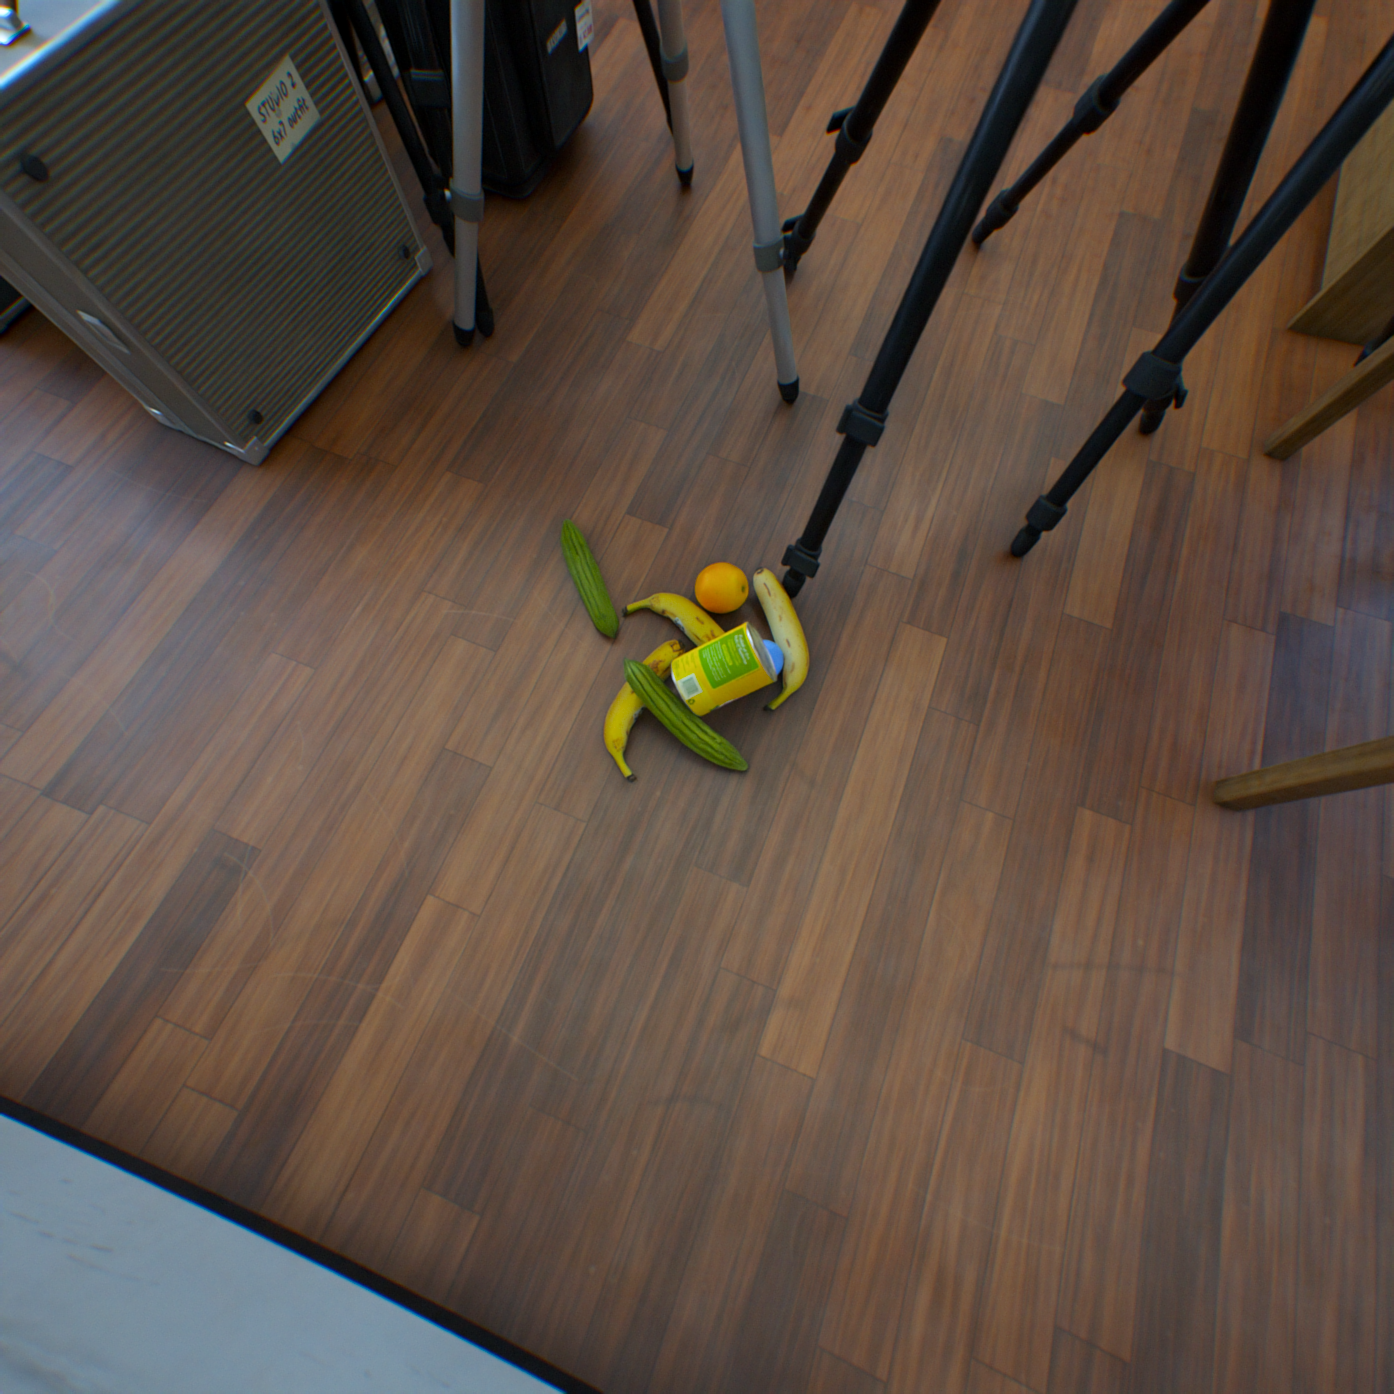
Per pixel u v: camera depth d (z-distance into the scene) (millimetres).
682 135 998
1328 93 1183
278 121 743
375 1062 653
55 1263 458
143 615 815
